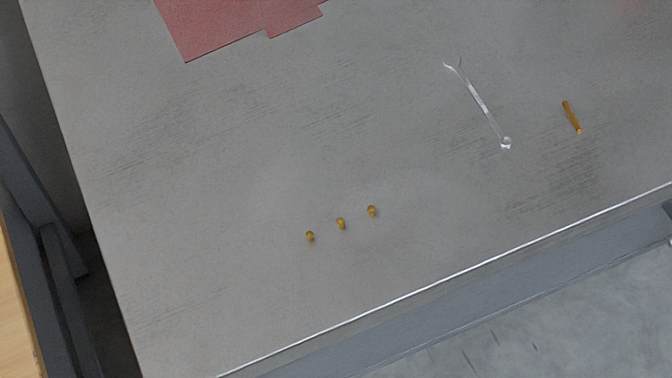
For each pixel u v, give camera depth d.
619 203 1.086
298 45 1.236
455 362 1.854
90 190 1.165
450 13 1.235
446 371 1.847
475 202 1.105
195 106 1.207
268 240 1.109
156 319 1.077
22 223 1.856
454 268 1.069
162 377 1.044
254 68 1.226
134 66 1.247
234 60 1.235
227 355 1.048
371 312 1.056
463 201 1.107
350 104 1.185
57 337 1.736
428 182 1.123
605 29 1.199
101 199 1.158
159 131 1.195
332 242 1.099
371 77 1.201
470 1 1.241
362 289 1.068
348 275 1.078
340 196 1.126
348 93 1.193
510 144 1.133
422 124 1.161
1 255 1.135
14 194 1.789
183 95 1.217
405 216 1.105
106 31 1.279
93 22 1.289
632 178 1.099
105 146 1.193
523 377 1.826
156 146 1.185
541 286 1.228
